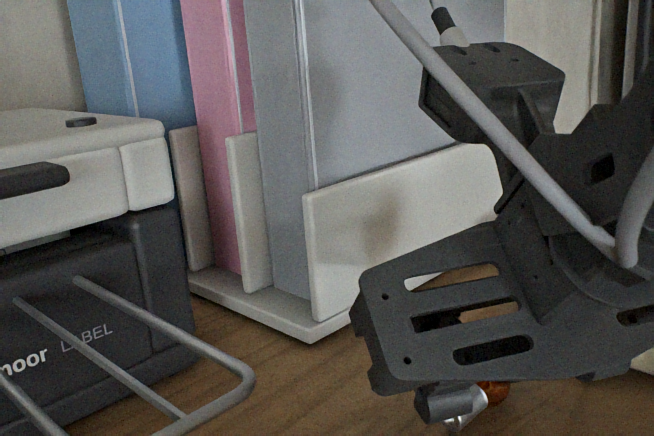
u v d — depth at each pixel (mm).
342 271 400
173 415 193
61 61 527
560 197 170
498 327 223
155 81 464
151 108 466
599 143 167
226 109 438
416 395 261
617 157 160
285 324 403
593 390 327
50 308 306
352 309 237
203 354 230
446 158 461
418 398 259
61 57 527
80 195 307
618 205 160
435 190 458
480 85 232
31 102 516
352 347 390
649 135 149
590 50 1248
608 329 230
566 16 1152
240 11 421
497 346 235
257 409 334
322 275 387
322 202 376
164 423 328
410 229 444
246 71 433
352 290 410
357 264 409
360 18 400
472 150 484
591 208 171
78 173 305
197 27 437
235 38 422
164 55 466
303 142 389
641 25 1133
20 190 266
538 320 226
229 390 354
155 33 458
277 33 379
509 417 311
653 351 355
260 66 399
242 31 425
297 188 405
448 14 280
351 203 395
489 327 223
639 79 152
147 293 345
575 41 1195
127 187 327
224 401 196
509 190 231
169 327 249
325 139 396
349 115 408
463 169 480
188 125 491
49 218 299
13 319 295
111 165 316
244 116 438
